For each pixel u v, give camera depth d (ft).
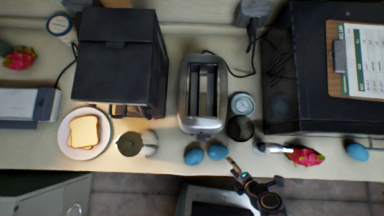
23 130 2.608
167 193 5.223
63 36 2.371
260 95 2.740
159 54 2.002
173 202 5.178
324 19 1.928
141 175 5.311
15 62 2.521
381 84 1.781
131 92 1.603
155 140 2.432
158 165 2.531
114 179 5.282
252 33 2.423
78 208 4.699
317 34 1.893
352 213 5.169
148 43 1.700
